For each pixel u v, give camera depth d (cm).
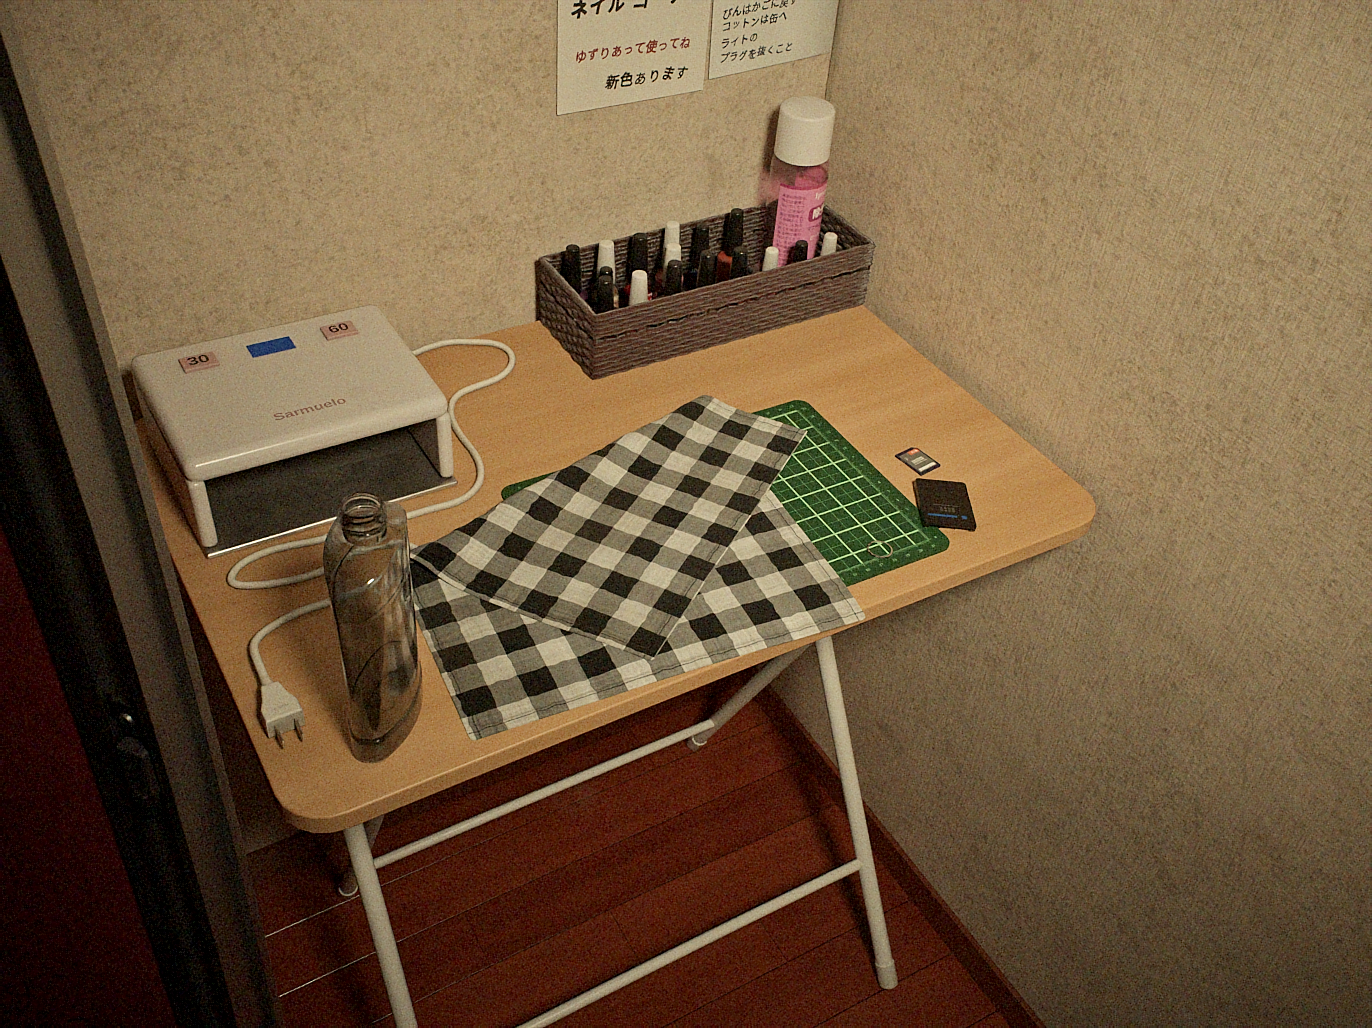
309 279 115.3
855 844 149.2
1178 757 115.9
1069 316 111.3
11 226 48.9
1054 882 137.4
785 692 177.8
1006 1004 151.2
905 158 123.7
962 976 156.1
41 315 51.4
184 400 101.3
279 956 153.4
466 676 93.5
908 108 121.4
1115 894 129.3
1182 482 106.0
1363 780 100.3
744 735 180.6
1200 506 105.2
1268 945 114.0
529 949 155.3
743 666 97.5
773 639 97.8
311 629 96.2
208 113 102.9
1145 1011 131.1
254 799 152.3
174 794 68.7
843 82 128.6
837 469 113.0
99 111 99.2
